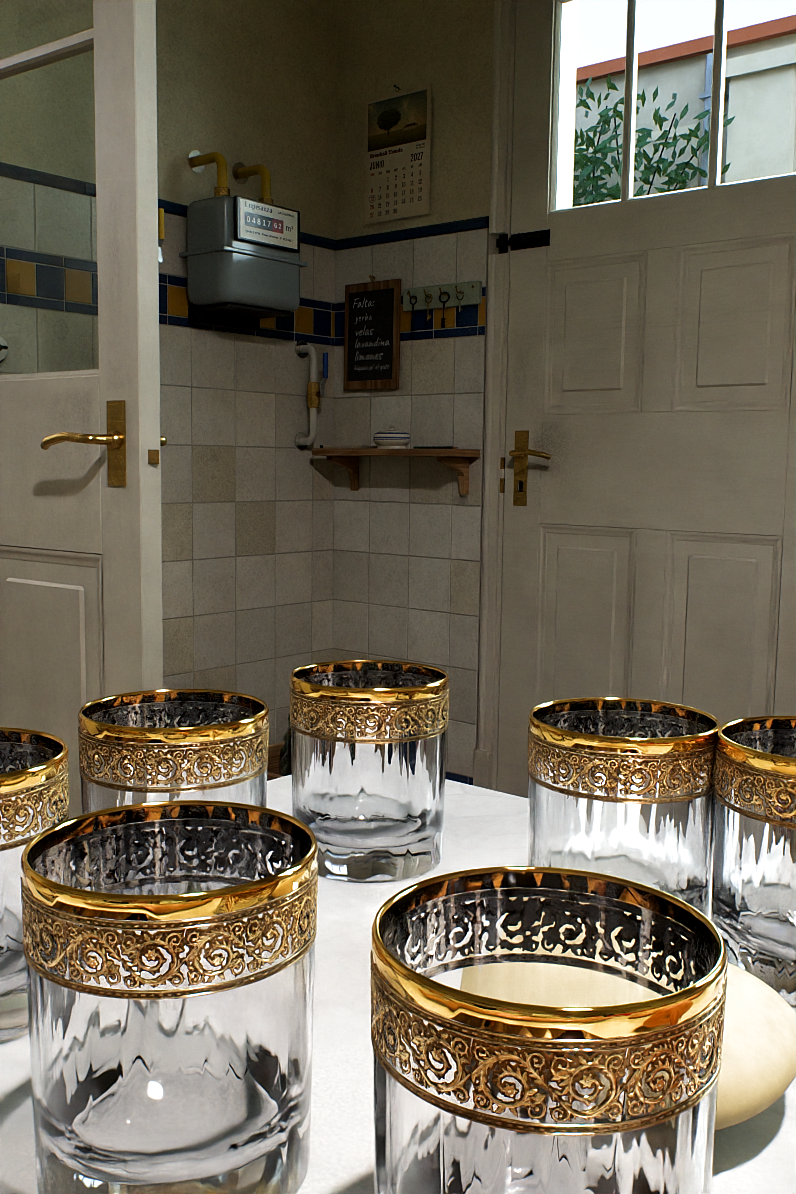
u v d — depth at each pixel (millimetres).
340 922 470
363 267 3237
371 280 3223
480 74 2939
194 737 423
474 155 2971
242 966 267
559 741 430
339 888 507
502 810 625
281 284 2913
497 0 2866
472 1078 213
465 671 3118
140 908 258
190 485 2961
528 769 457
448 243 3038
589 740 421
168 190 2837
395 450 3020
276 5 3056
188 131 2868
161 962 260
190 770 424
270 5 3040
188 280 2854
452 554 3114
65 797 386
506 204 2919
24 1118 327
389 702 501
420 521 3177
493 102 2898
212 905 261
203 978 263
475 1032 212
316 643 3379
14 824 360
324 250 3264
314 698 508
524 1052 209
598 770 421
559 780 431
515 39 2870
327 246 3264
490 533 3022
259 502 3154
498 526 3015
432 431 3125
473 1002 211
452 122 3007
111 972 260
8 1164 306
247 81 3002
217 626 3074
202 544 3009
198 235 2814
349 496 3343
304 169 3187
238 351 3048
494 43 2883
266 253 2864
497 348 2960
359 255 3243
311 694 509
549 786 436
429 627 3188
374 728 501
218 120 2939
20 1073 351
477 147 2963
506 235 2926
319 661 3395
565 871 279
